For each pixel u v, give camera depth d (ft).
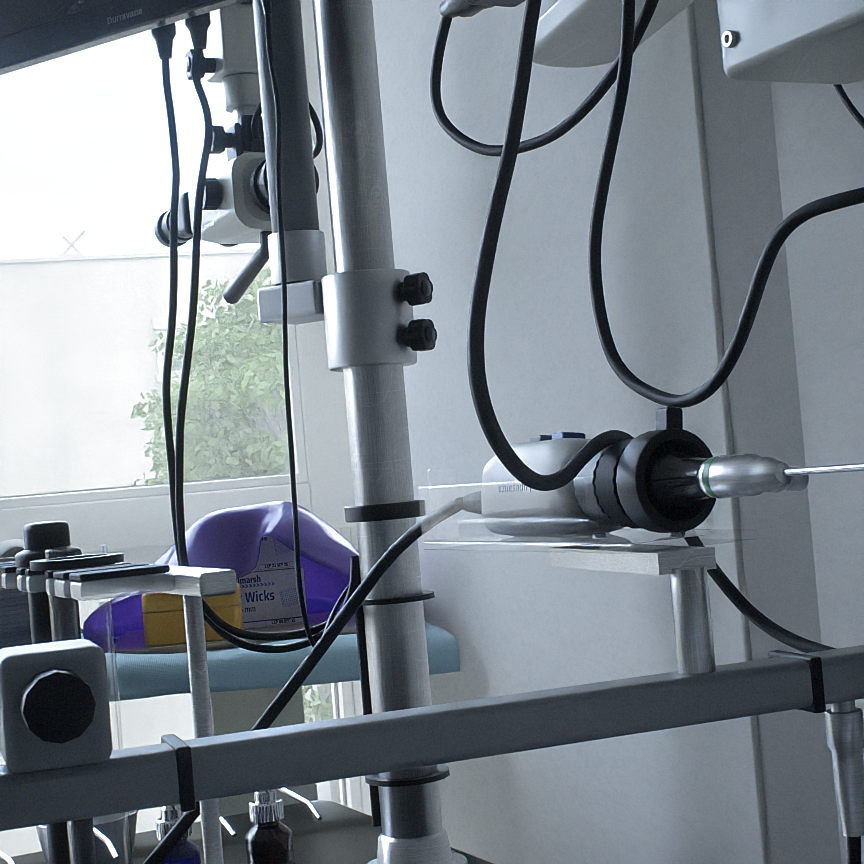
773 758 3.284
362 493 3.759
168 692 4.903
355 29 3.774
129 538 6.837
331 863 3.938
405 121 5.530
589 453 2.004
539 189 4.289
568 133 4.053
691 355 3.453
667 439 1.992
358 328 3.717
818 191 3.073
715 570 2.303
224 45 4.807
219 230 4.879
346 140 3.763
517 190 4.461
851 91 2.932
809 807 3.229
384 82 5.762
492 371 4.802
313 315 3.834
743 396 3.299
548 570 4.451
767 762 3.295
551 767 4.553
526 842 4.828
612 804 4.110
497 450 1.734
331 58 3.775
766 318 3.252
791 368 3.216
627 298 3.767
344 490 6.772
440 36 2.836
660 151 3.527
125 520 6.836
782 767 3.270
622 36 2.274
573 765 4.373
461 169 4.949
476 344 1.728
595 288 2.357
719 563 3.397
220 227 4.860
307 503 7.064
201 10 3.541
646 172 3.608
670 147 3.476
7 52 3.858
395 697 3.729
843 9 2.057
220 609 5.238
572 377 4.157
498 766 5.047
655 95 3.530
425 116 5.288
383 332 3.720
